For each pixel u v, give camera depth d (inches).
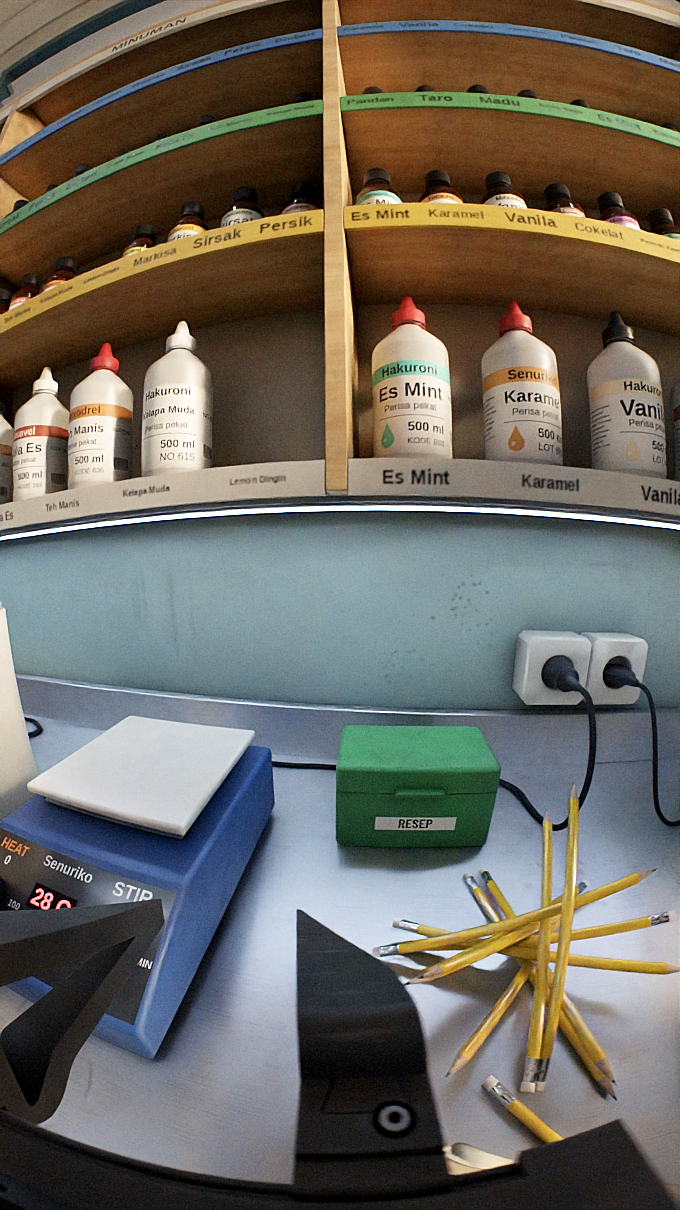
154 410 12.55
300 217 9.51
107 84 9.87
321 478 11.36
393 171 11.27
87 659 20.77
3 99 13.47
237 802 10.44
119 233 13.90
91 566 19.53
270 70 8.54
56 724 20.95
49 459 14.69
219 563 18.25
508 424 11.32
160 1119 3.82
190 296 13.02
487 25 5.34
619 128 6.16
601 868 9.92
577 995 6.02
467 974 7.26
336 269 9.84
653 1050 4.08
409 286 12.75
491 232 8.98
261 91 9.77
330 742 18.33
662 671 15.56
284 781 16.60
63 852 7.61
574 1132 3.10
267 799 13.18
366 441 15.70
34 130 10.88
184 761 11.02
